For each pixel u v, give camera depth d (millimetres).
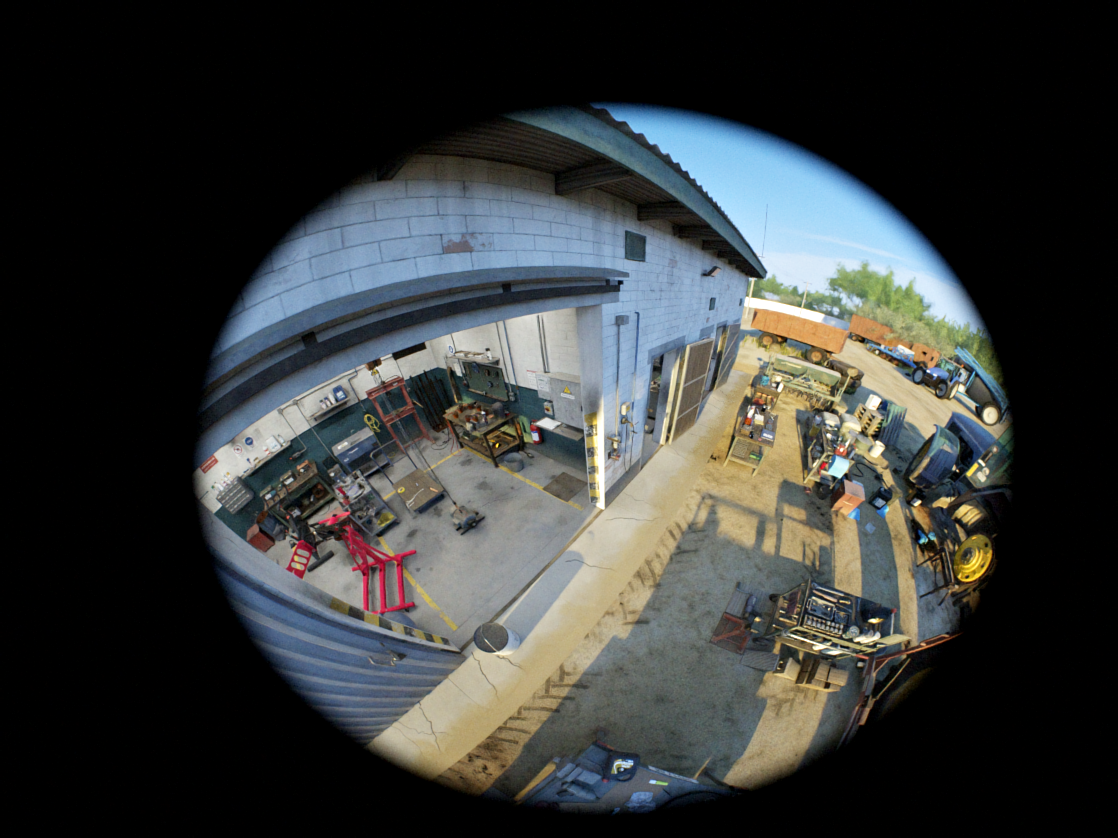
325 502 3457
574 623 2321
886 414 4521
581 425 3207
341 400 3301
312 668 575
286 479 2685
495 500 3690
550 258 1151
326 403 3171
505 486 3925
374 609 2162
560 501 3689
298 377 528
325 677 629
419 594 2433
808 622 1459
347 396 3443
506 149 464
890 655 1146
